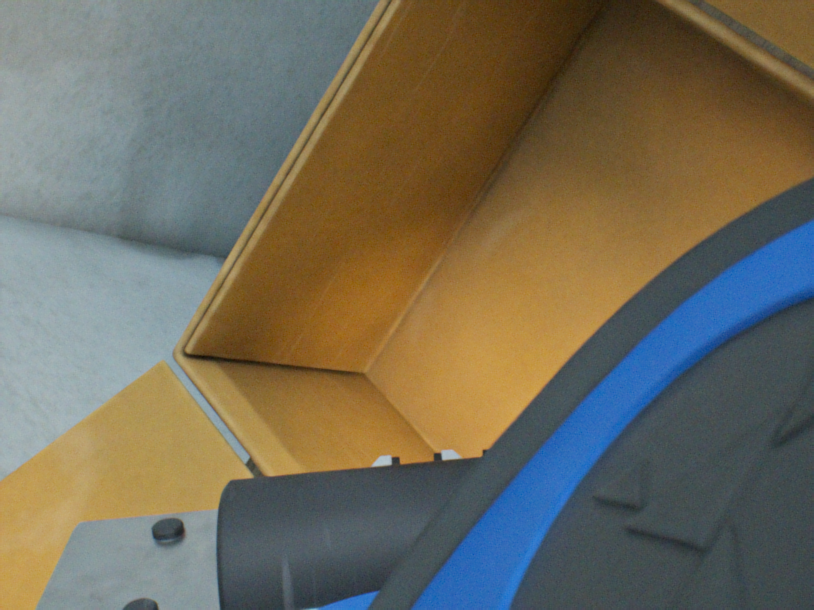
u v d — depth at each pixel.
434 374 0.527
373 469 0.216
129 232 1.270
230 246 1.376
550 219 0.500
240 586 0.201
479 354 0.514
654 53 0.479
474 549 0.074
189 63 1.184
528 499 0.072
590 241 0.487
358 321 0.517
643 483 0.062
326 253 0.477
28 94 1.095
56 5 1.057
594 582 0.060
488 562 0.071
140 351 1.080
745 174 0.450
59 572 0.221
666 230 0.467
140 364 1.060
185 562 0.220
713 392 0.063
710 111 0.461
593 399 0.073
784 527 0.050
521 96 0.492
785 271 0.064
